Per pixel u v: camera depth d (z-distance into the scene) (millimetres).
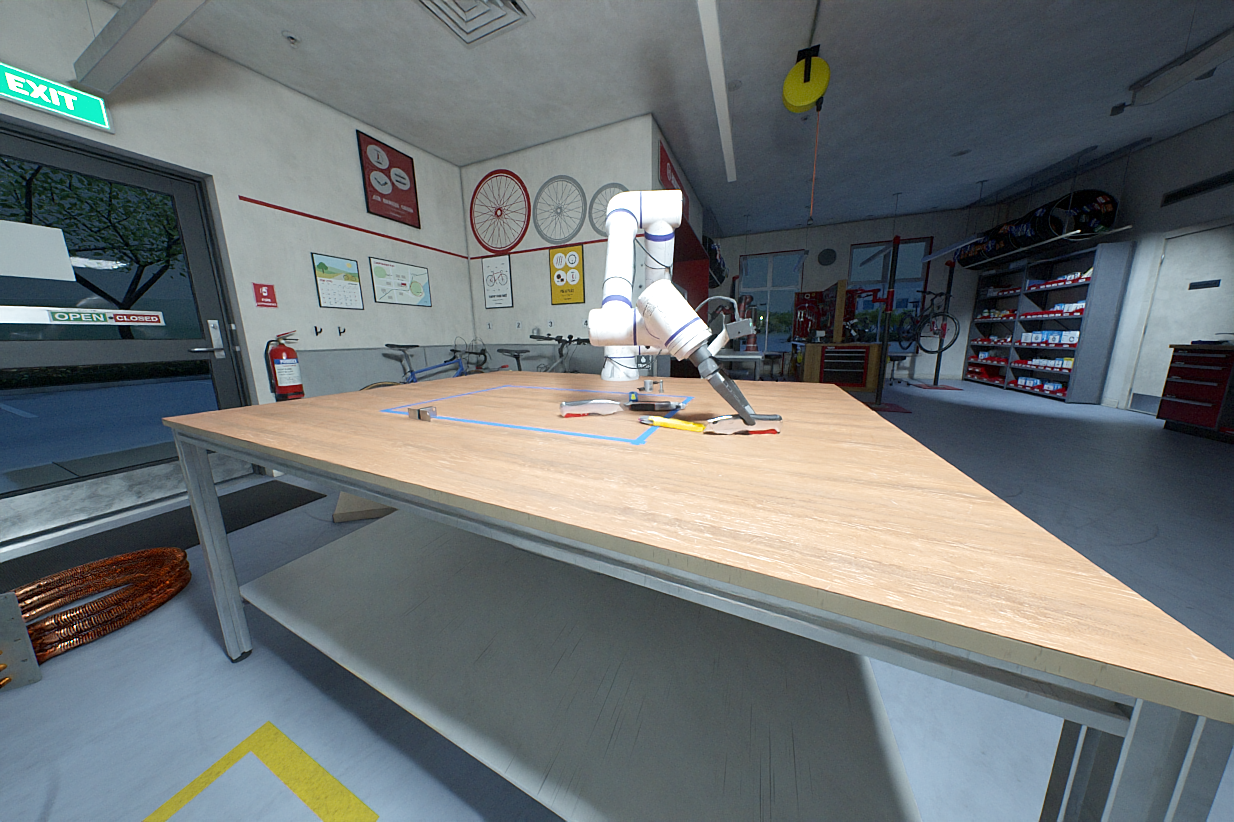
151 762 787
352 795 726
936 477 475
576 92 2586
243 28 1908
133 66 1416
